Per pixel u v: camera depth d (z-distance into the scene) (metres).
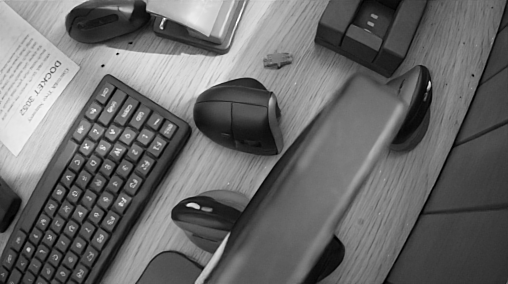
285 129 0.533
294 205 0.124
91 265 0.482
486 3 0.563
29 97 0.540
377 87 0.131
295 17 0.557
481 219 0.346
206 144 0.530
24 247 0.488
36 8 0.565
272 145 0.498
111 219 0.491
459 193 0.432
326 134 0.128
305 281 0.465
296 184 0.125
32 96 0.540
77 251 0.485
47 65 0.547
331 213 0.125
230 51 0.549
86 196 0.497
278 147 0.509
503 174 0.348
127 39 0.554
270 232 0.123
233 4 0.521
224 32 0.521
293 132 0.532
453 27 0.555
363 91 0.130
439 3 0.561
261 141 0.490
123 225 0.495
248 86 0.524
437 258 0.396
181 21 0.493
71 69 0.546
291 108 0.537
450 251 0.375
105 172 0.502
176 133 0.513
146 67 0.547
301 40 0.551
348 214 0.515
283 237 0.123
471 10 0.560
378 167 0.524
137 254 0.508
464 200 0.409
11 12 0.563
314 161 0.126
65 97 0.541
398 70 0.545
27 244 0.489
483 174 0.394
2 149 0.530
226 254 0.130
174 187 0.522
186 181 0.523
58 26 0.559
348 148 0.127
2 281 0.481
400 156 0.526
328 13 0.492
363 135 0.128
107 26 0.514
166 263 0.495
